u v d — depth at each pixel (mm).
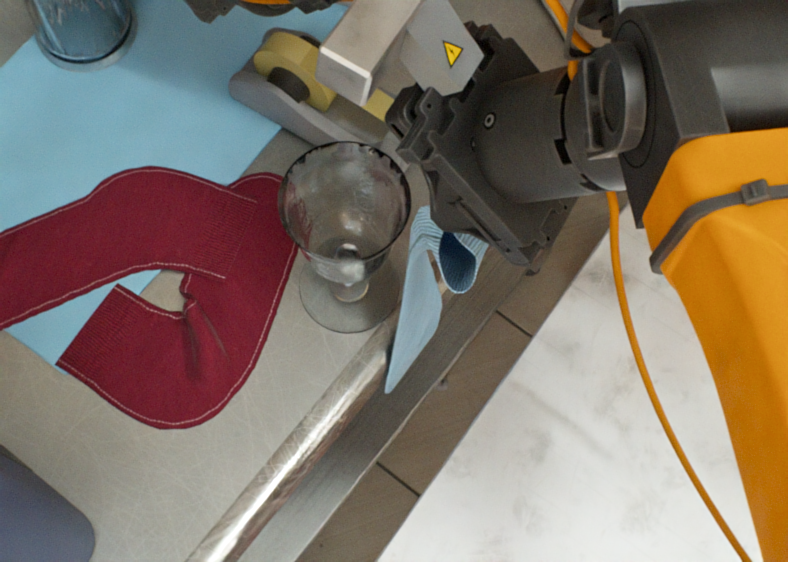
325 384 727
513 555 692
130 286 749
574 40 420
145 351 732
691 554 693
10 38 825
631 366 738
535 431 721
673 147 305
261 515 699
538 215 486
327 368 731
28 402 721
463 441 719
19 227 762
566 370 737
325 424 717
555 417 725
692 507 704
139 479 703
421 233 596
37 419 717
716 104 303
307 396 724
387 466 1507
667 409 727
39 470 704
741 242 288
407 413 1361
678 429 722
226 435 714
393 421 1358
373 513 1483
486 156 458
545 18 835
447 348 1393
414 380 1377
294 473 708
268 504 700
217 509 696
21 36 826
